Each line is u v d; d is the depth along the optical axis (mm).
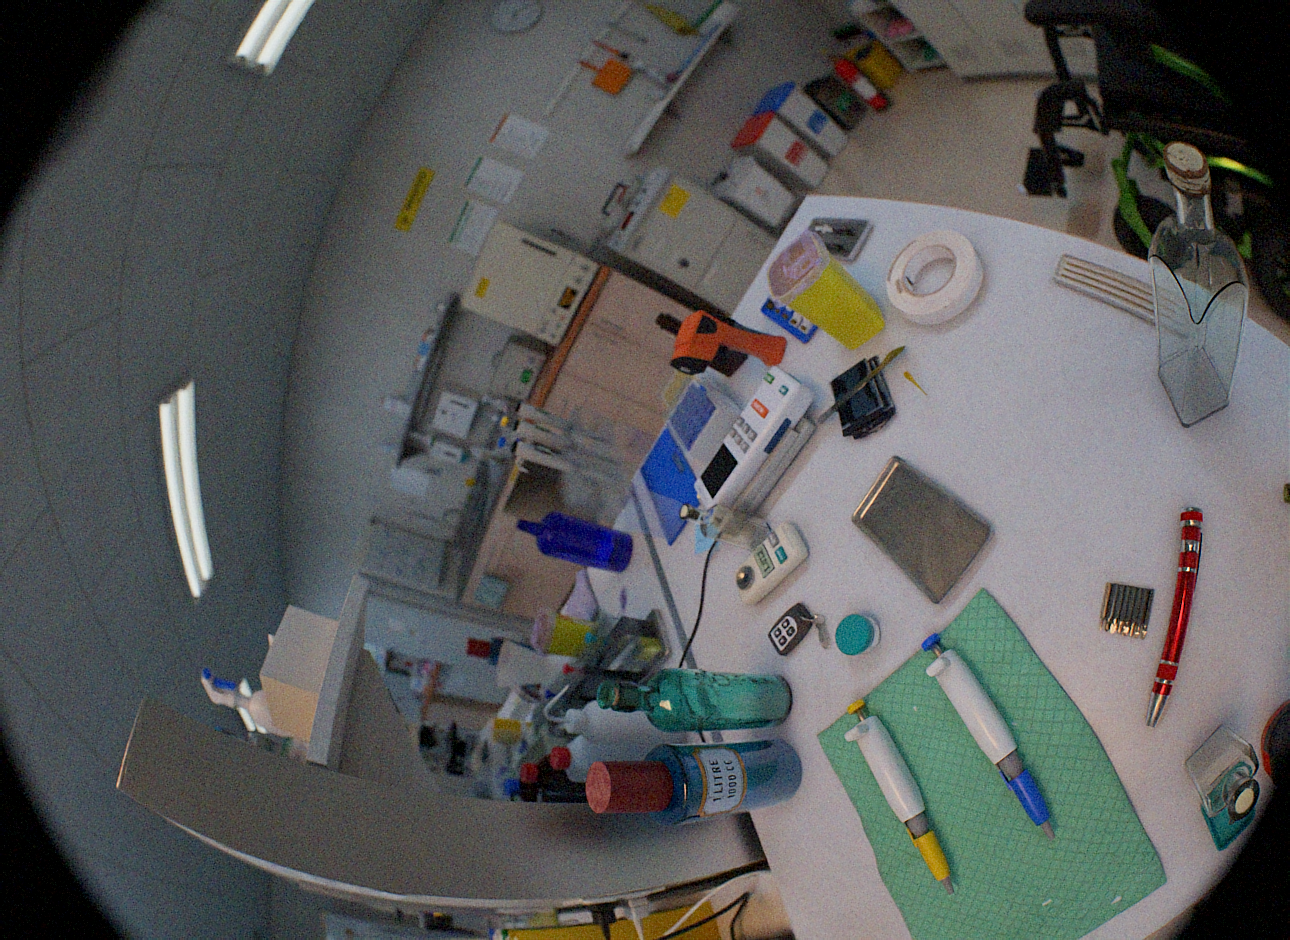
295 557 2951
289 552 2908
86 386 442
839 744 362
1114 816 104
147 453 872
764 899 380
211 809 143
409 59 1322
